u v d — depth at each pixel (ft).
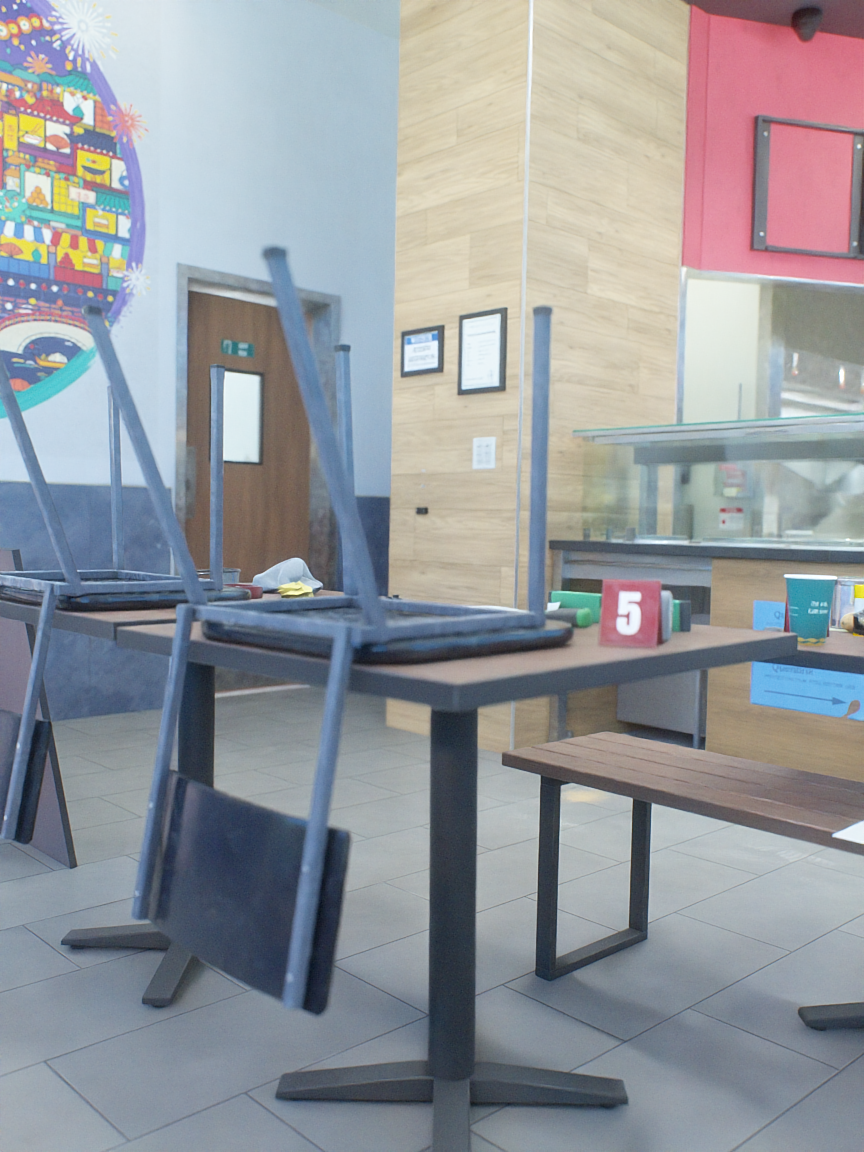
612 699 15.203
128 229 15.837
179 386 16.500
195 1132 5.206
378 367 19.320
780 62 16.221
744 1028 6.409
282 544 18.627
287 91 17.656
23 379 14.872
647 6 14.927
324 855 3.982
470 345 14.111
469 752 5.356
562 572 14.003
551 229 13.770
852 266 16.742
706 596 14.127
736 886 8.941
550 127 13.655
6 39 14.474
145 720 15.617
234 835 4.345
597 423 14.638
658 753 7.283
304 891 3.904
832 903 8.584
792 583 6.258
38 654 5.864
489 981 6.988
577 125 14.020
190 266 16.524
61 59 15.010
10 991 6.695
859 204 16.682
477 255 14.053
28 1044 6.033
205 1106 5.437
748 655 5.042
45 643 5.888
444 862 5.367
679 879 9.087
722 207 16.101
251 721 15.712
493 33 13.765
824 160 16.510
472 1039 5.465
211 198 16.776
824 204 16.552
